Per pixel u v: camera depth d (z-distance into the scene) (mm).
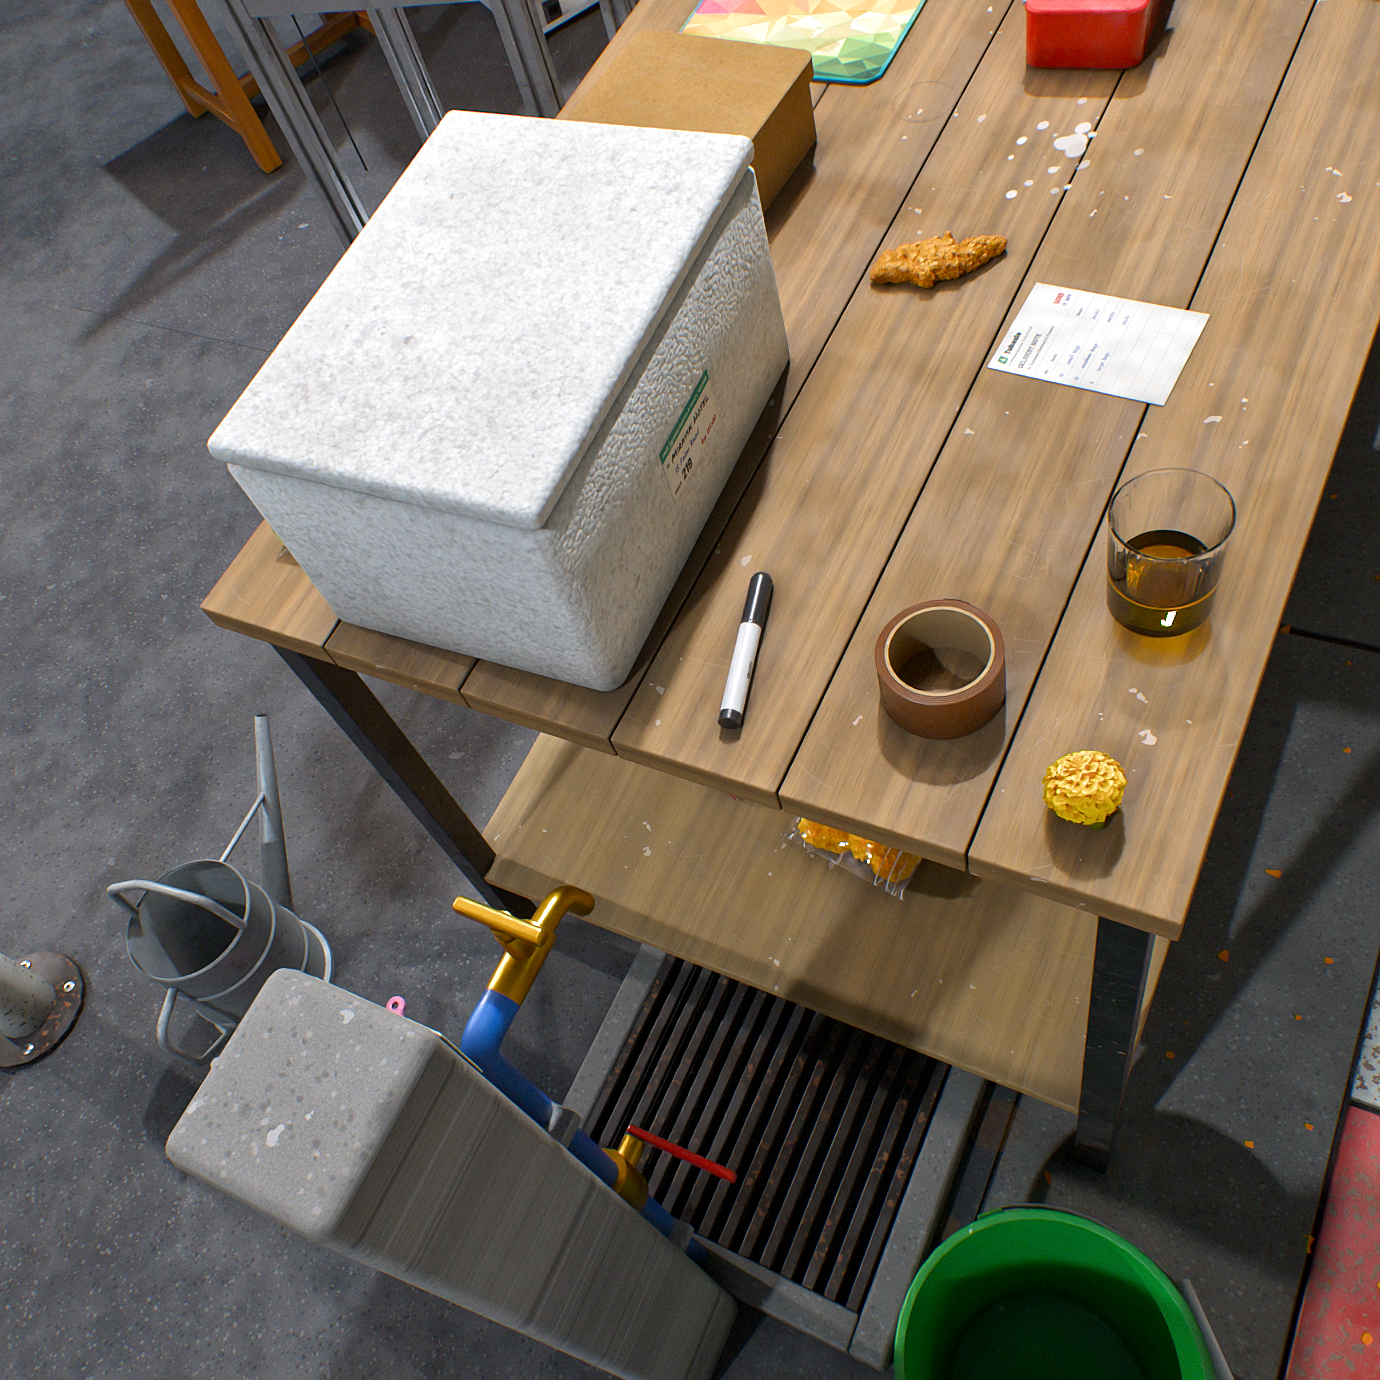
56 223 2997
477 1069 806
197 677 2194
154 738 2145
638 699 1026
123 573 2362
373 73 3044
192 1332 1632
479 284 982
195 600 2289
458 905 891
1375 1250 1411
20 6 3574
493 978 915
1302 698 1754
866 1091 1574
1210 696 924
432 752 2011
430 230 1029
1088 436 1066
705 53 1298
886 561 1047
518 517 857
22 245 2979
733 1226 1519
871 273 1204
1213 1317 1410
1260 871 1645
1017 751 933
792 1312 1457
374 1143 708
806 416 1144
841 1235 1526
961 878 1511
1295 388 1047
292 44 3186
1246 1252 1435
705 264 984
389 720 1384
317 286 2678
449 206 1040
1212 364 1077
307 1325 1606
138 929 1705
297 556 1051
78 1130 1807
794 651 1018
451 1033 1763
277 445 937
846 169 1303
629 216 986
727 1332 1483
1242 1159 1482
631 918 1573
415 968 1825
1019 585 1006
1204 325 1099
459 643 1065
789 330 1204
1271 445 1023
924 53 1371
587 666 1003
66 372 2704
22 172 3139
